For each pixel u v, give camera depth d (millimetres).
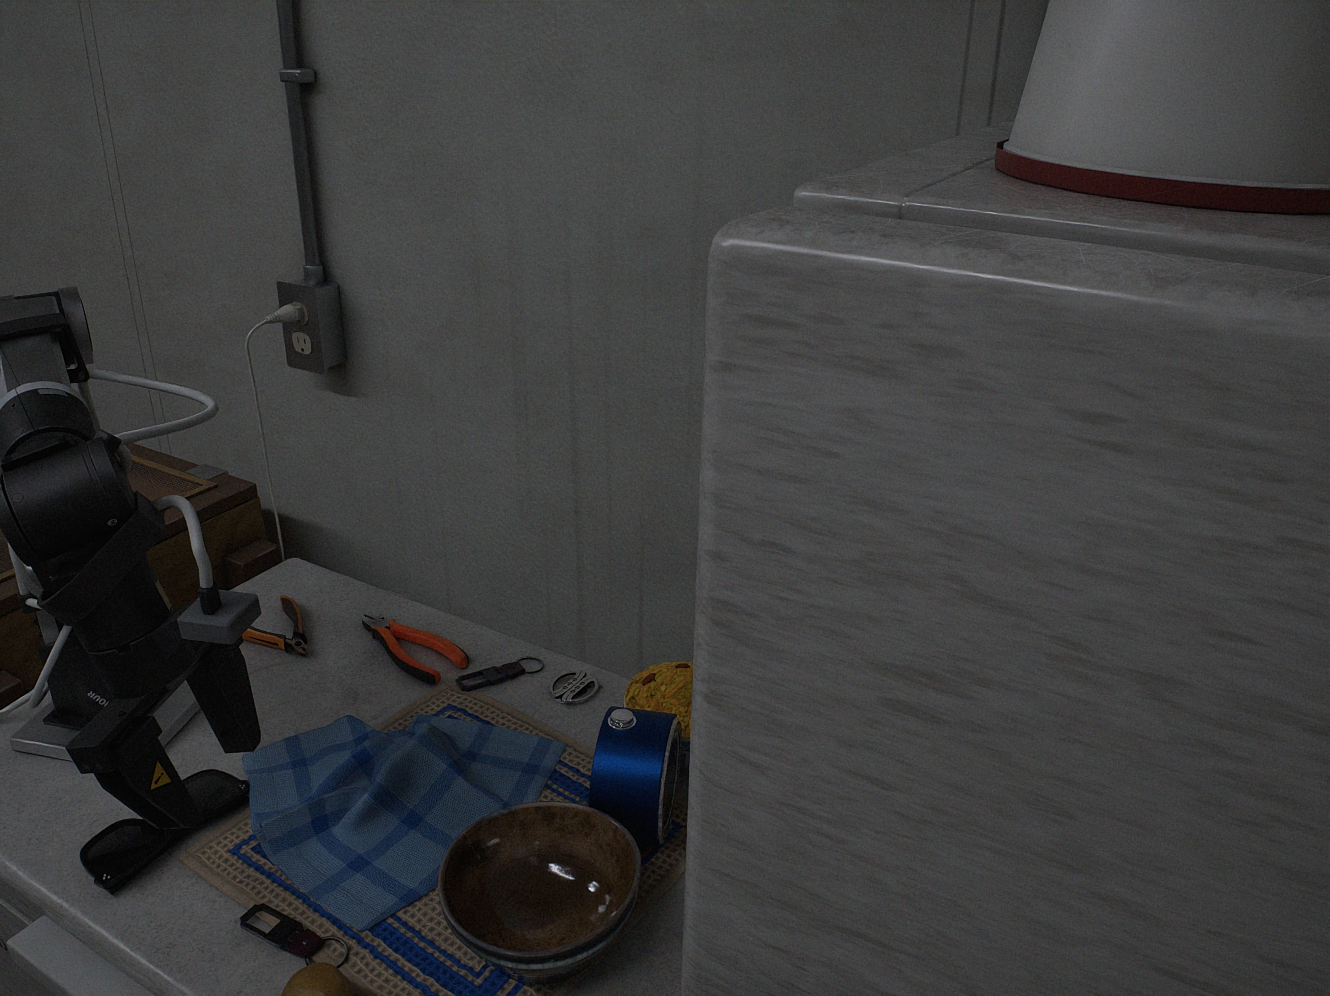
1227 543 222
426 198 1183
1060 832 271
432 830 878
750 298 259
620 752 822
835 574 276
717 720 317
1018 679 260
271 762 954
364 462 1408
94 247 1544
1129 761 253
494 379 1234
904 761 288
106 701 962
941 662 270
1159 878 261
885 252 240
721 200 1001
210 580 609
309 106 1221
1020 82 829
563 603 1315
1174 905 261
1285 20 269
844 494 266
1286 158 279
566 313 1145
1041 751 265
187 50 1290
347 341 1337
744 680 306
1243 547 221
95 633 615
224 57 1262
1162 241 259
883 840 302
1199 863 253
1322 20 269
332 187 1250
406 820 884
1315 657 221
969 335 234
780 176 962
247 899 805
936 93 865
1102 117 296
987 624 259
